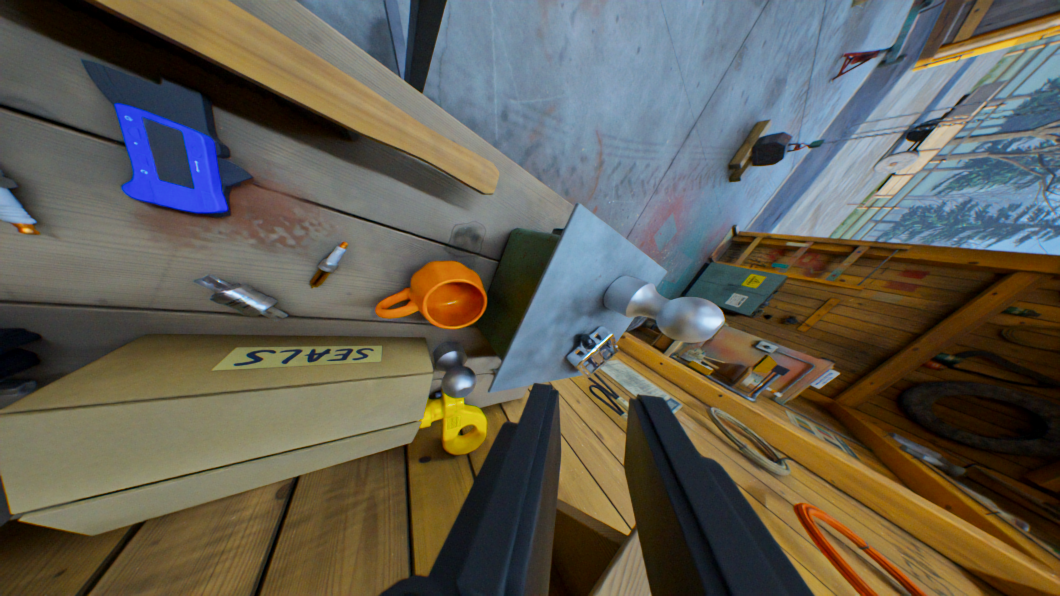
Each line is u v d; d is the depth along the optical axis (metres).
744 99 1.629
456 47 0.711
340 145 0.188
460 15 0.678
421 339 0.336
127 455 0.146
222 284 0.187
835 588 0.461
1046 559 0.677
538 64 0.850
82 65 0.122
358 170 0.203
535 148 1.020
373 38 0.617
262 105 0.158
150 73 0.132
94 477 0.141
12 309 0.150
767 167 2.524
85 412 0.131
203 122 0.144
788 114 2.103
